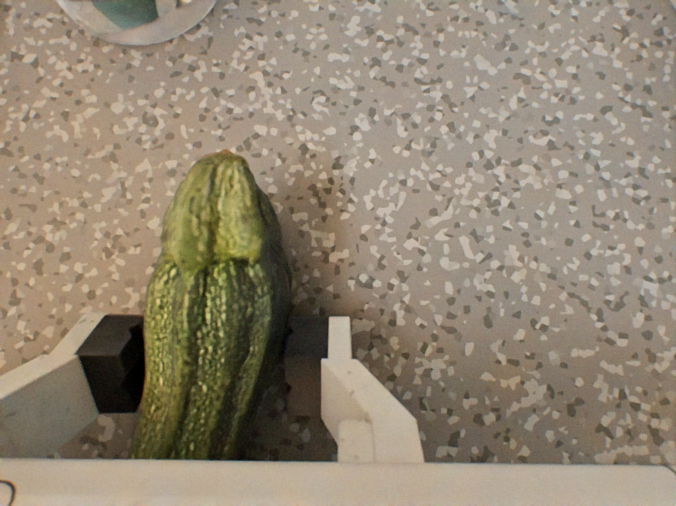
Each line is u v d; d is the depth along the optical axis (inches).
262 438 4.49
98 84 5.28
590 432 4.44
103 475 2.29
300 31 5.36
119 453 4.49
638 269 4.74
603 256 4.77
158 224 4.94
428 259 4.80
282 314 3.83
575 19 5.32
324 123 5.13
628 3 5.34
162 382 3.63
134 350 3.89
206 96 5.22
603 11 5.33
